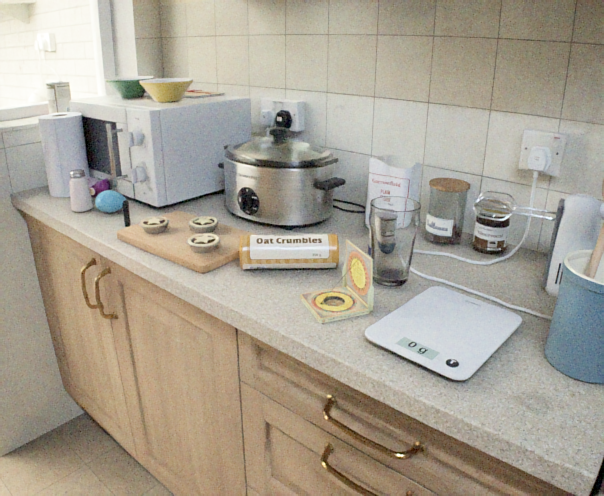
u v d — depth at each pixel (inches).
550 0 35.72
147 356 46.84
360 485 31.97
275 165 43.78
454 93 43.15
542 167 37.80
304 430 33.78
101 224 47.43
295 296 34.45
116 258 42.22
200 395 42.12
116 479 61.72
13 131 55.82
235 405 38.73
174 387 44.97
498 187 42.99
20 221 59.22
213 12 59.65
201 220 43.82
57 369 68.09
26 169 58.21
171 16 65.01
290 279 36.86
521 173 41.29
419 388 25.28
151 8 65.23
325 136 53.96
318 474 34.31
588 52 35.11
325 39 50.31
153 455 54.44
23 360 63.73
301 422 33.73
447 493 26.83
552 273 33.77
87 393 63.18
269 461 38.36
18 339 62.54
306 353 29.27
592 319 24.10
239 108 55.38
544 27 36.64
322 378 31.02
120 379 53.14
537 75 38.10
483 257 40.73
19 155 57.11
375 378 26.21
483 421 22.90
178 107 49.19
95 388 59.83
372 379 26.35
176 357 42.96
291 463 36.10
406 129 47.32
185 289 36.11
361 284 32.89
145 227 42.72
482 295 34.32
